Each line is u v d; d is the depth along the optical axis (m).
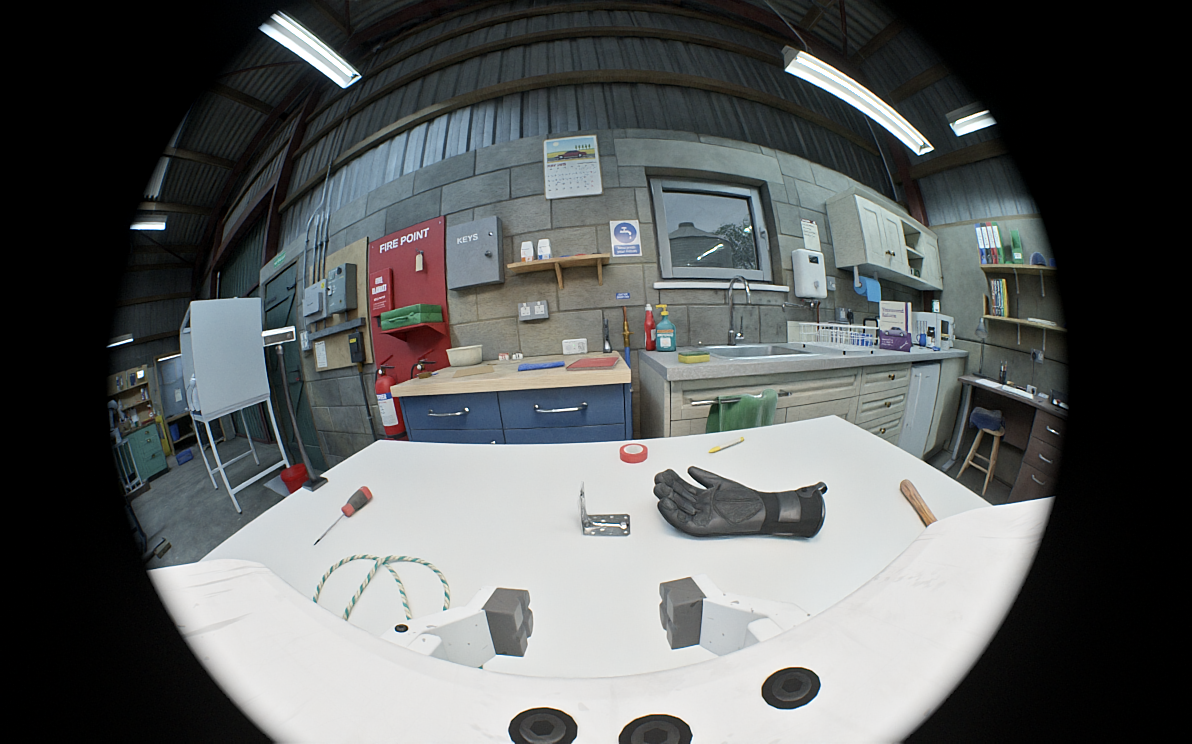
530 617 0.063
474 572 0.277
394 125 1.201
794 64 0.453
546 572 0.285
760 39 0.854
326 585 0.181
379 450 0.645
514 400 0.892
